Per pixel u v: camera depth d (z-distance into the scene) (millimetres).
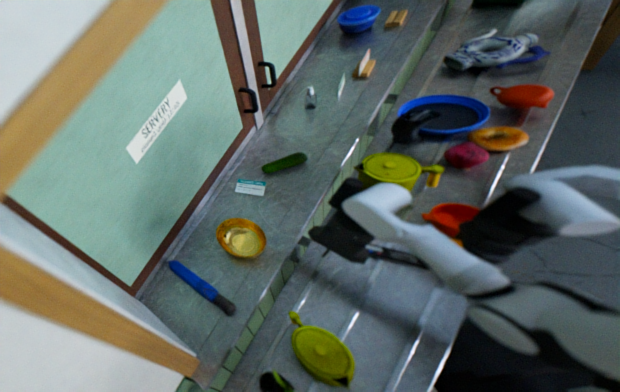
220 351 826
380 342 720
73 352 486
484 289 508
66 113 313
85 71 311
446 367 927
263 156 1111
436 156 872
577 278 985
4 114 292
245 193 1063
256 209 1006
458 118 893
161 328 767
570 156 1155
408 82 1048
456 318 674
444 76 990
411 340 691
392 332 718
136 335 561
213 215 1087
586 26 850
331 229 716
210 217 1089
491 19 1011
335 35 1254
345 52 1173
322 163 969
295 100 1177
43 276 368
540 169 1182
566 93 790
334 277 845
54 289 387
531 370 850
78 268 584
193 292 965
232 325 846
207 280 961
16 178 302
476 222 632
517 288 494
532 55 883
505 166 775
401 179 789
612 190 512
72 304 419
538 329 440
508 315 467
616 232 993
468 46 956
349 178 673
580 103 1227
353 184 657
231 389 831
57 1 288
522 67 880
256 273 890
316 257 899
